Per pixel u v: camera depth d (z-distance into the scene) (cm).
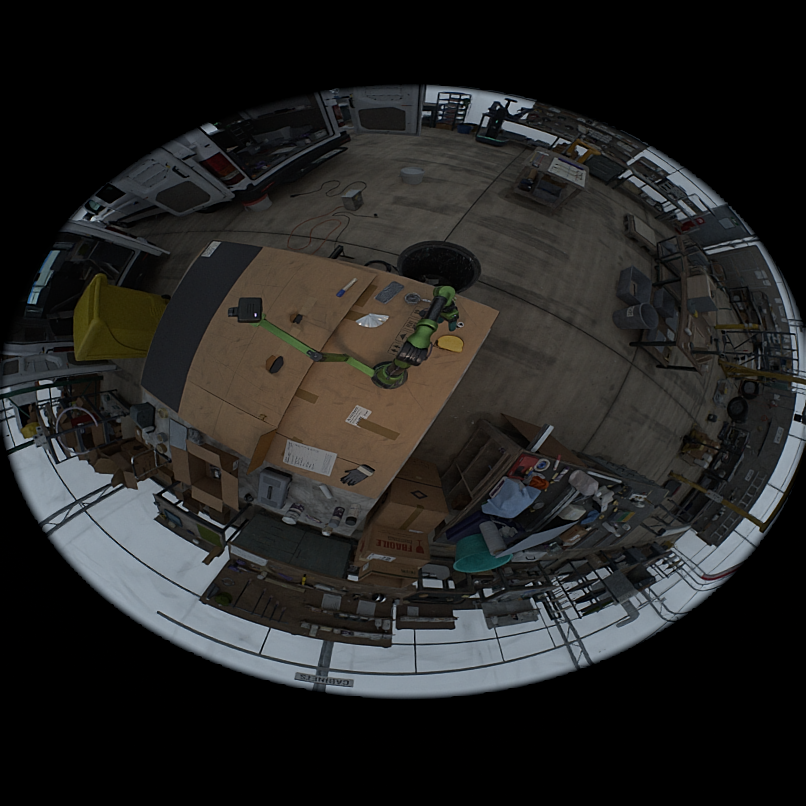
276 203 165.3
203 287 102.4
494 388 211.7
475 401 214.0
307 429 124.6
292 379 113.8
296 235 179.6
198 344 109.8
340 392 120.5
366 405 121.9
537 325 199.8
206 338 108.5
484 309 112.0
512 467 127.2
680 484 242.9
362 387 120.1
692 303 113.6
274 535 199.8
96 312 71.7
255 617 81.3
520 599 183.9
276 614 99.6
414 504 139.3
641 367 207.0
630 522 149.5
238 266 100.7
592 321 197.7
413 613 156.3
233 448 122.0
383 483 131.0
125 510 137.0
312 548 202.5
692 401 216.9
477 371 208.6
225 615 70.8
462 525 131.2
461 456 211.0
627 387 211.9
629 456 231.1
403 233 181.1
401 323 113.8
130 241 67.1
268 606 108.7
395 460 128.1
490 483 134.6
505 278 190.8
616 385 211.4
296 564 166.4
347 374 118.7
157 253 111.9
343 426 124.2
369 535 126.7
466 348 116.2
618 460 231.5
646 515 149.5
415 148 139.6
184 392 115.0
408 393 120.7
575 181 89.5
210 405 116.6
